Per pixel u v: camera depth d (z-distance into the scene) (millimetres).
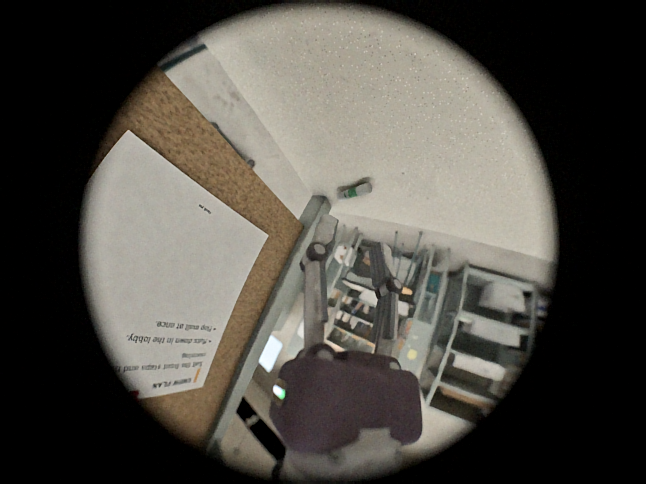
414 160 114
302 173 208
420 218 178
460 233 158
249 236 150
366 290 1891
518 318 1202
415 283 2105
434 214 158
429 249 1728
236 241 139
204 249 113
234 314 153
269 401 2012
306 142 151
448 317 1706
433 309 1853
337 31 52
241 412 1156
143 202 68
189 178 90
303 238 217
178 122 71
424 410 1276
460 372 1312
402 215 192
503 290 1206
